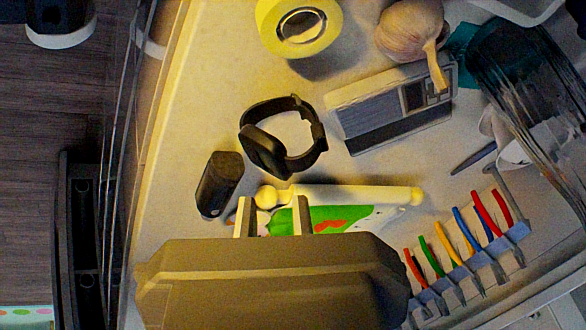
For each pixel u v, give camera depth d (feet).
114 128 2.357
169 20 1.077
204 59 0.928
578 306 7.304
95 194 4.604
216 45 0.912
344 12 0.993
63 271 3.734
